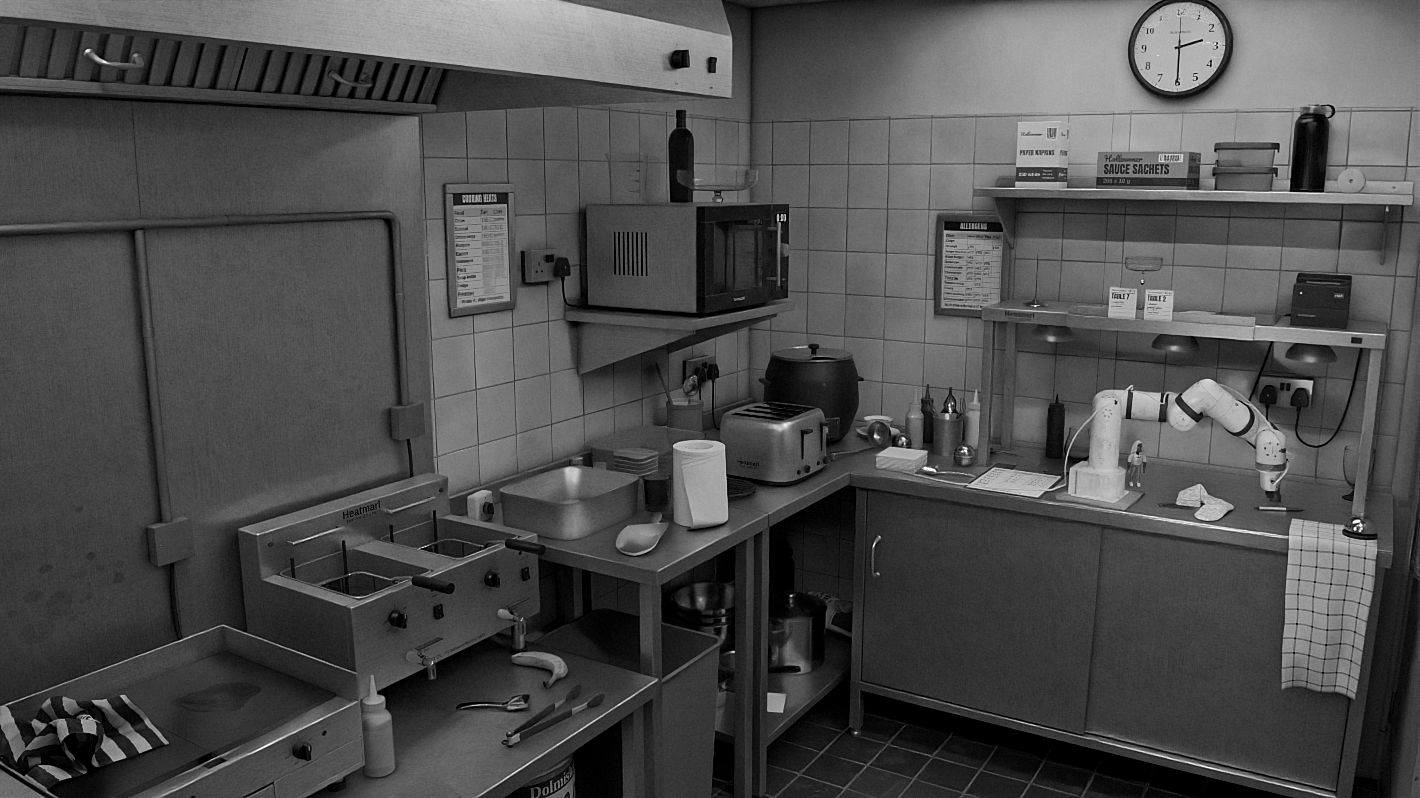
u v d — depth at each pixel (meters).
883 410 3.928
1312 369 3.167
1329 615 2.692
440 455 2.859
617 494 2.833
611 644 3.164
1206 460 3.369
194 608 2.275
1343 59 2.992
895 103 3.715
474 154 2.847
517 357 3.071
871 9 3.704
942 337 3.765
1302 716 2.828
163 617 2.215
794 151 3.946
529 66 1.682
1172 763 3.005
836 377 3.620
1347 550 2.653
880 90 3.736
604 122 3.293
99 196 2.014
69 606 2.042
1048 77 3.433
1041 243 3.532
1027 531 3.130
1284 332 2.897
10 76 1.797
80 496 2.042
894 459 3.362
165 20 1.177
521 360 3.087
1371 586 2.630
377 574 2.455
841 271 3.926
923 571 3.325
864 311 3.904
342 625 2.167
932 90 3.640
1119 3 3.284
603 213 3.172
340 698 2.041
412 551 2.475
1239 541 2.792
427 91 2.574
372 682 2.208
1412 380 3.013
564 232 3.189
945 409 3.662
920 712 3.712
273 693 2.044
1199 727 2.977
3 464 1.913
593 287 3.235
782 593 3.683
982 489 3.154
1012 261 3.593
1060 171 3.307
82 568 2.058
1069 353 3.542
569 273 3.127
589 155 3.249
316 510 2.443
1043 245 3.530
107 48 1.899
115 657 2.131
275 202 2.347
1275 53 3.081
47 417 1.973
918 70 3.654
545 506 2.715
